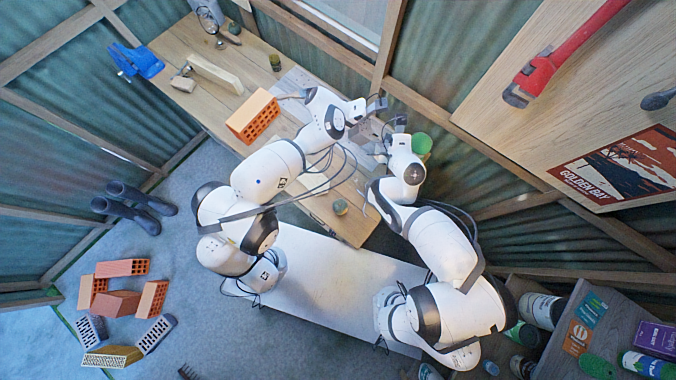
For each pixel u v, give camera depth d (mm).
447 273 442
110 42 1205
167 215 1852
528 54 547
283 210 1902
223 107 1153
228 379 1571
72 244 1737
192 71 1215
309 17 929
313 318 1043
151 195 1880
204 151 2050
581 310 877
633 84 470
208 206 484
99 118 1378
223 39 1277
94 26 1122
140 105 1517
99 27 1133
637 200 641
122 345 1626
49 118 1160
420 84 902
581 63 498
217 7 1230
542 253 1239
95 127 1382
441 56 747
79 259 1789
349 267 1104
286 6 1037
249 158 492
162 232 1849
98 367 1592
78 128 1280
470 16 615
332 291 1074
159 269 1770
